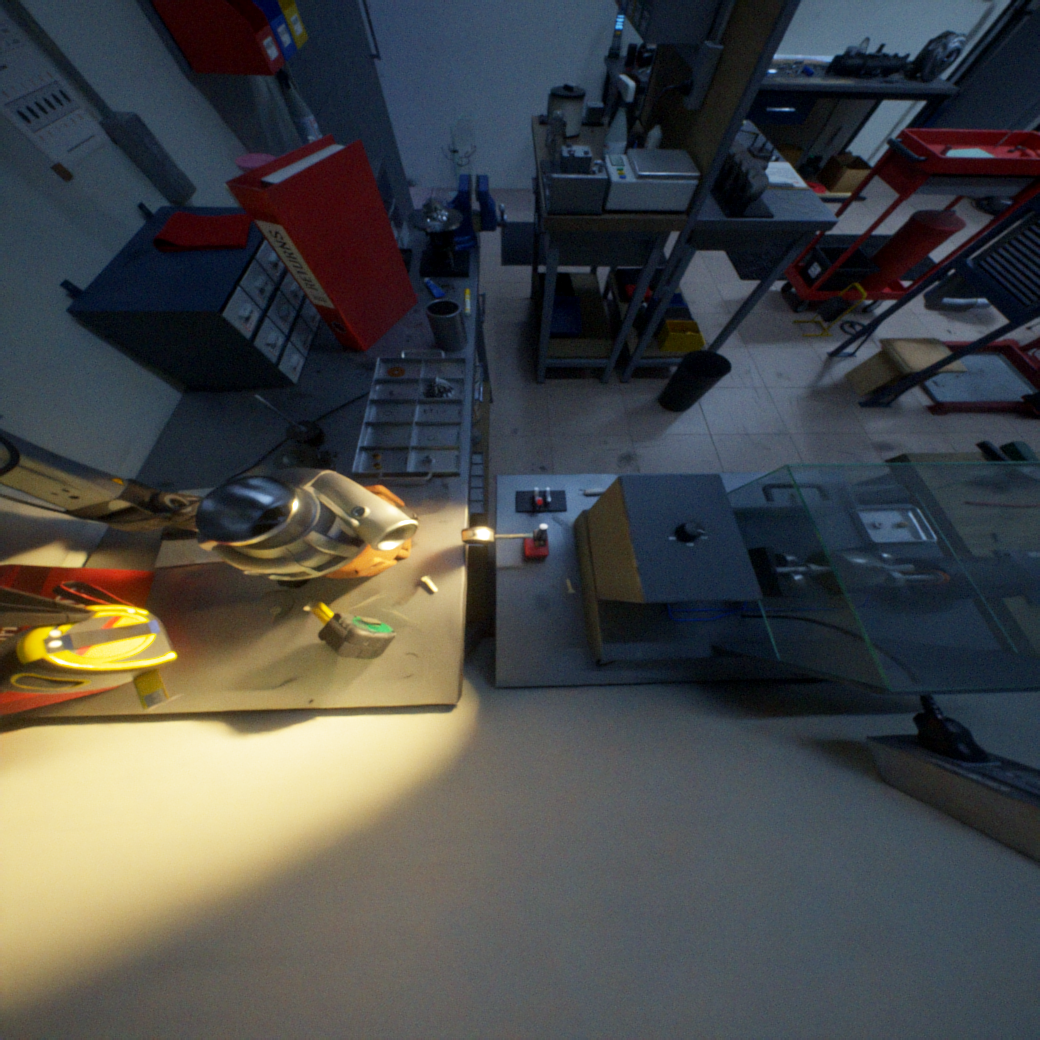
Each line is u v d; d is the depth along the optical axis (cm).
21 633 21.0
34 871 20.4
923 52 203.5
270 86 98.6
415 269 90.2
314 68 111.9
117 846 22.3
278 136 101.5
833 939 15.5
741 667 56.7
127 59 61.3
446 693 45.7
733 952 15.0
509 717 43.6
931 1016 12.6
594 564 52.9
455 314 67.1
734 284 238.1
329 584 52.0
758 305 227.6
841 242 264.4
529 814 24.6
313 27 112.0
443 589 52.1
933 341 174.4
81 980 14.5
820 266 203.0
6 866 20.8
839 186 259.2
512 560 64.3
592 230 108.3
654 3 84.3
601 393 188.3
